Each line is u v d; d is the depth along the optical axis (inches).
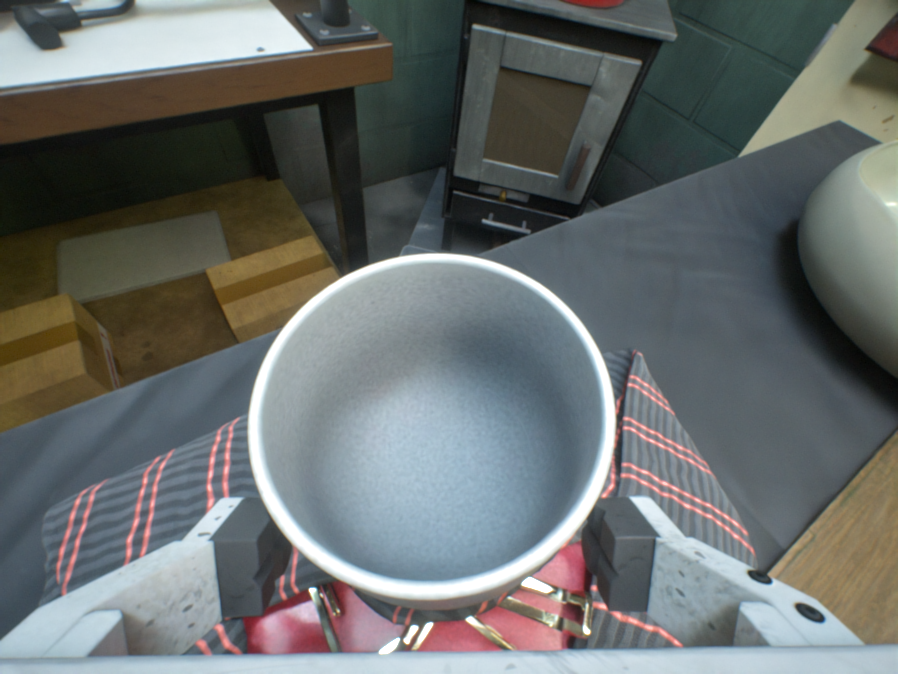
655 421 8.78
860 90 21.71
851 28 21.11
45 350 27.01
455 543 4.86
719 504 7.94
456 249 53.64
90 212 42.30
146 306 36.22
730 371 10.82
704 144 46.82
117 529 6.35
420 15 45.63
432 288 4.42
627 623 6.47
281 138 47.30
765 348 11.42
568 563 7.60
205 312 36.55
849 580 8.04
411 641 5.80
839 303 10.76
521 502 5.01
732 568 2.84
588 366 3.51
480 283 4.21
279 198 46.31
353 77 18.03
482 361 5.61
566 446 4.55
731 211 15.09
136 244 39.21
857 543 8.47
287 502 2.99
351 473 5.19
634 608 3.33
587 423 3.63
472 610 5.83
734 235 14.27
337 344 4.46
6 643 2.20
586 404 3.66
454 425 5.75
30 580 6.72
